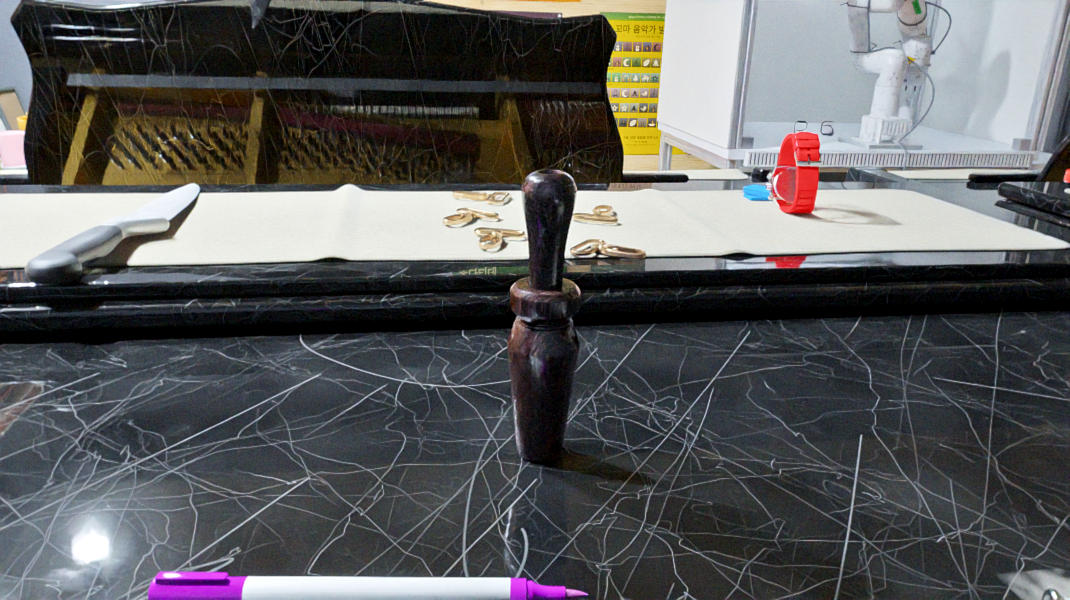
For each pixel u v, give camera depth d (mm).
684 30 2714
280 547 322
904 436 425
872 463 397
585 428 423
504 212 785
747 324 578
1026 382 495
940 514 357
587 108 1161
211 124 1096
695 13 2609
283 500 353
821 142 2589
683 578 311
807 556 326
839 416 444
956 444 418
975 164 2498
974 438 425
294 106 1097
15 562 308
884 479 383
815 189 783
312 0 1014
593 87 1142
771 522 347
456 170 1193
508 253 648
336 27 1039
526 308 358
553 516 347
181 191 820
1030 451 413
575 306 363
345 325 554
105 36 1005
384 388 462
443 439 408
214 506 347
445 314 549
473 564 315
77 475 367
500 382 474
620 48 3144
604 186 930
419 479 372
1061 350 547
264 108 1092
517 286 365
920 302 606
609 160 1220
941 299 608
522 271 567
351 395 452
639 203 841
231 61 1047
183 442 398
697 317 588
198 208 765
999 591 308
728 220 779
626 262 638
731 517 350
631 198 864
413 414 433
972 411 455
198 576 285
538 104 1146
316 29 1037
